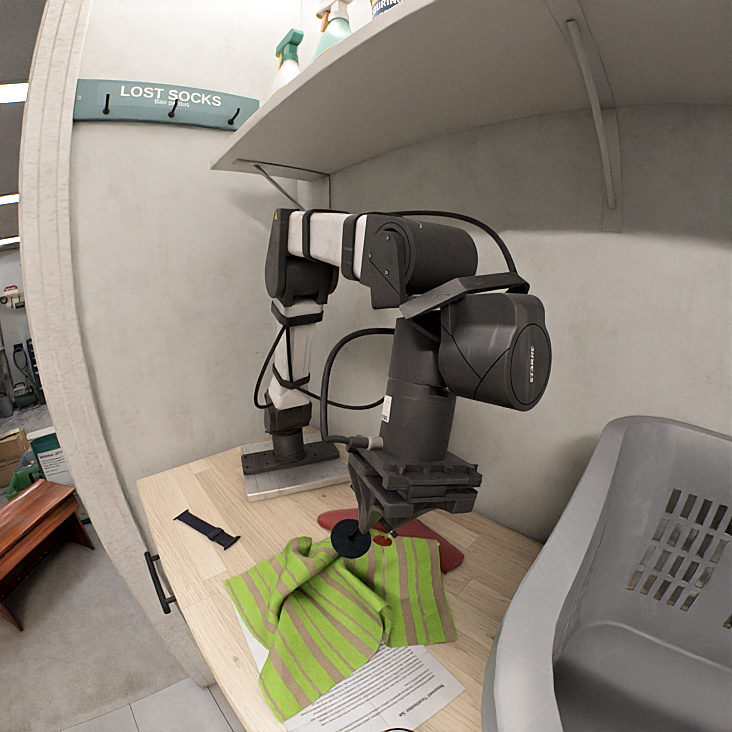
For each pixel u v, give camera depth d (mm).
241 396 743
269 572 386
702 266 217
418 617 329
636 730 144
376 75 254
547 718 59
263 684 241
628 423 245
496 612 324
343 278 650
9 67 490
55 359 438
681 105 168
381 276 223
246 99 526
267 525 490
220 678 247
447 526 483
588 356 346
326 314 720
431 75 248
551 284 360
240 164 491
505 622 96
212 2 382
